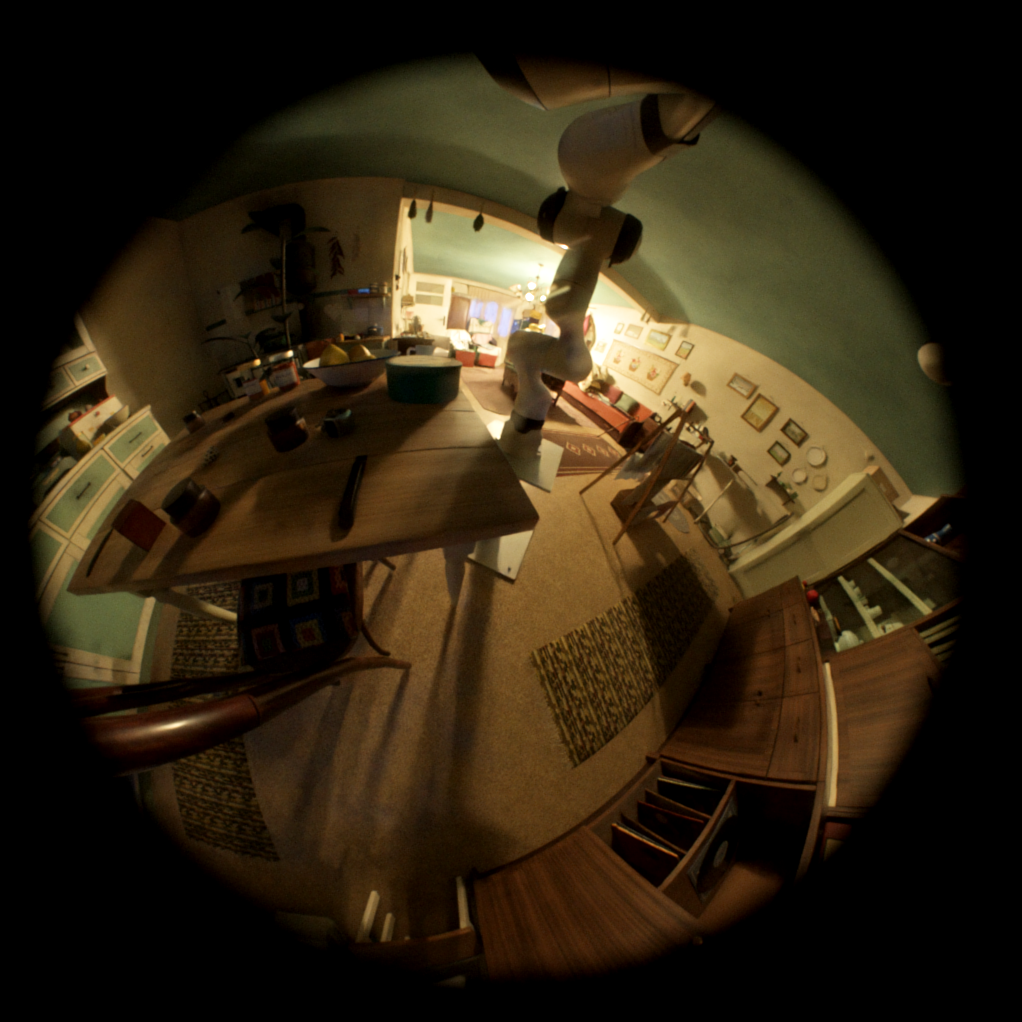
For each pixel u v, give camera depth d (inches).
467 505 7.59
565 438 85.73
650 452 37.74
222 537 3.42
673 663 29.64
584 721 21.58
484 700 22.47
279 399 10.60
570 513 52.80
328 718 13.97
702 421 64.33
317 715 13.51
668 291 37.97
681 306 42.49
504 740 18.73
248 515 4.41
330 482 6.60
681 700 23.71
